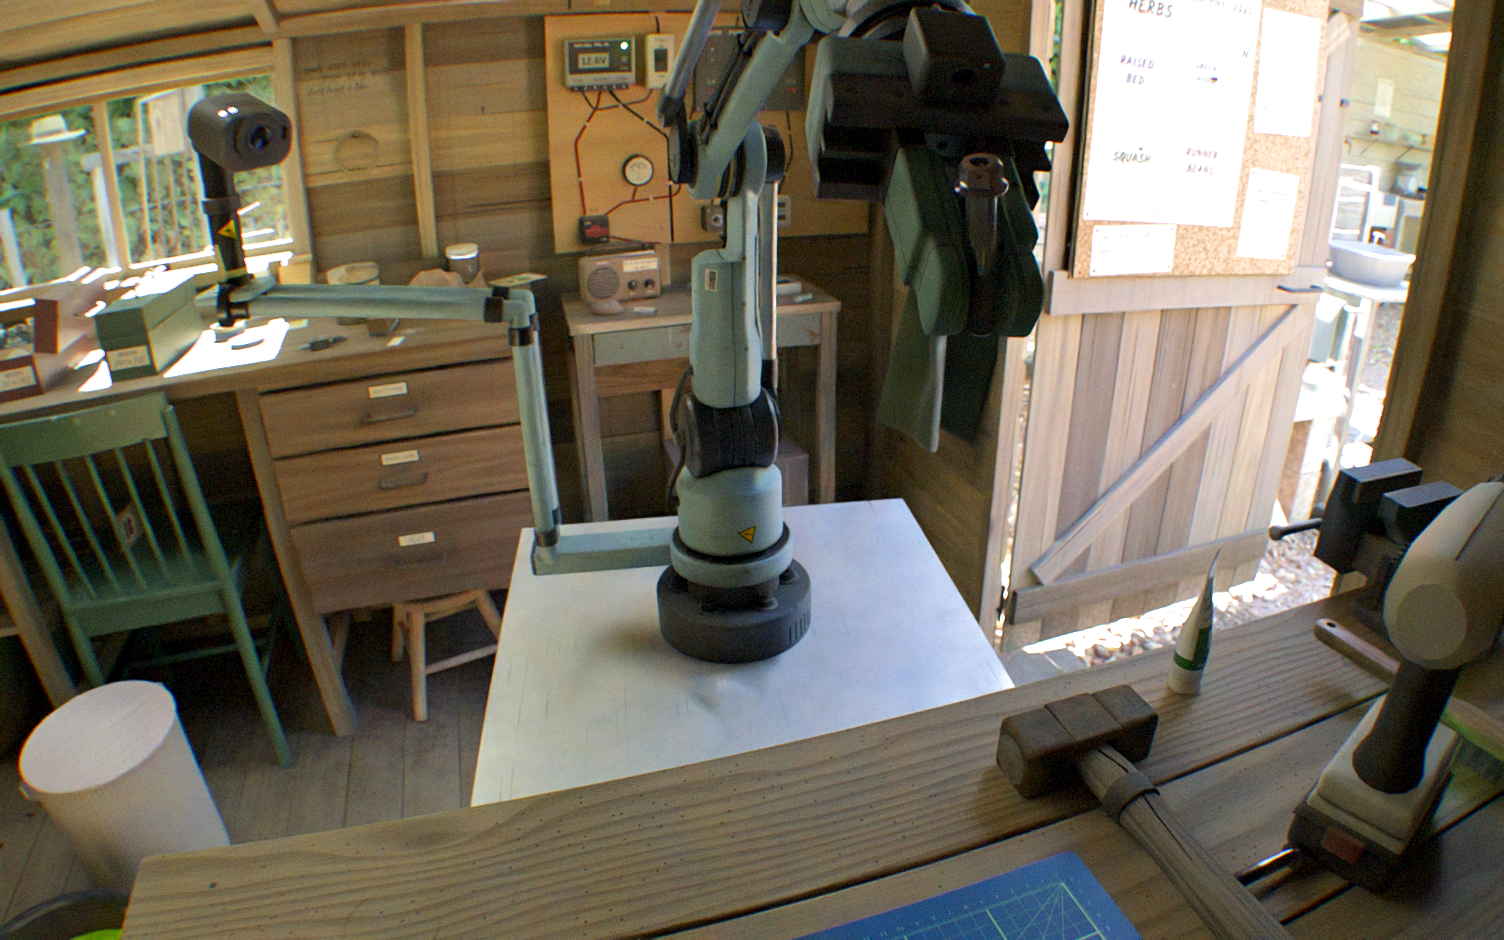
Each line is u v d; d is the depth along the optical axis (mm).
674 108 654
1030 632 2171
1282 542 2781
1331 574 2616
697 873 495
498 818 520
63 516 1786
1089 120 1593
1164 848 484
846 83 316
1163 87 1625
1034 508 2000
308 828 1527
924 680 852
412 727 1826
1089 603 2186
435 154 1849
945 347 1978
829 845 521
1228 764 589
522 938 442
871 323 2450
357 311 685
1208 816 544
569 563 870
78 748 1189
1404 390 954
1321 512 837
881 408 2079
